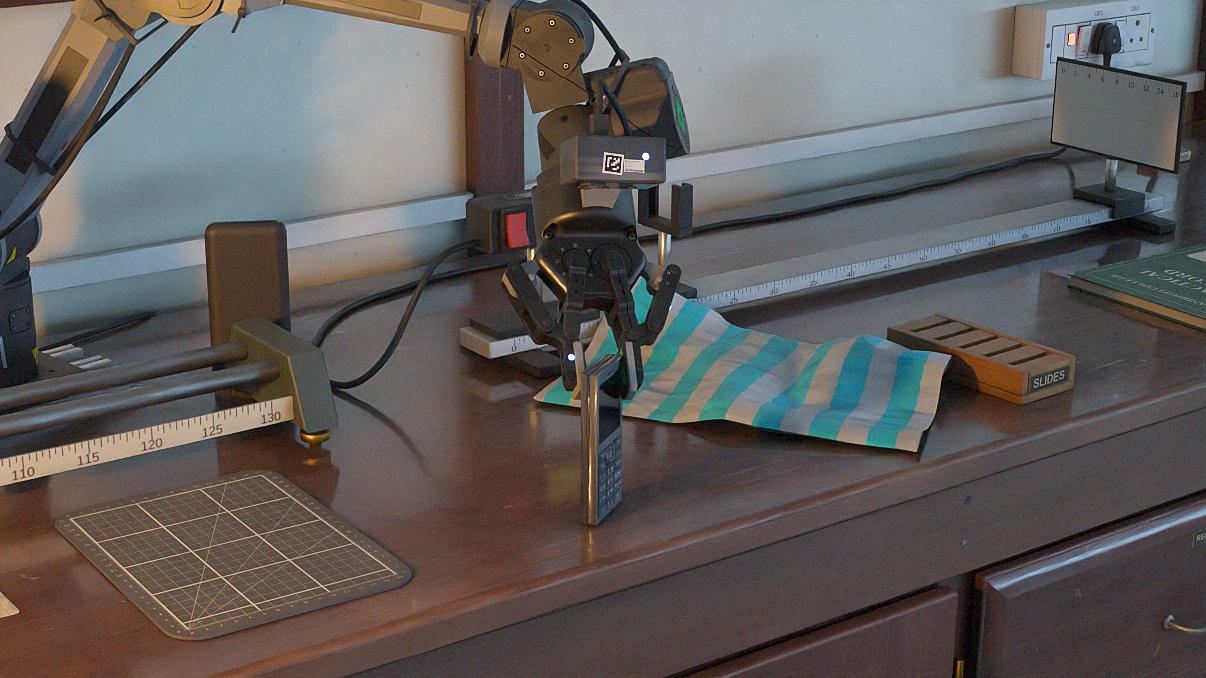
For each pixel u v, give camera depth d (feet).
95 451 4.847
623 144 4.583
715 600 4.856
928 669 5.335
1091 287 6.509
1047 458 5.472
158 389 4.986
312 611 4.284
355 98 6.585
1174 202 7.639
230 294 5.534
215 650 4.111
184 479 4.976
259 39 6.324
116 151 6.138
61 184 6.061
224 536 4.630
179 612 4.256
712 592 4.843
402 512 4.790
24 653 4.091
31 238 5.348
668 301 4.807
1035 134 8.598
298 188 6.547
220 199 6.391
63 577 4.435
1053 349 5.663
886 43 7.937
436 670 4.400
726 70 7.487
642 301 6.013
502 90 6.820
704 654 4.883
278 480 4.952
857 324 6.187
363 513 4.783
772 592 4.967
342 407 5.468
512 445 5.208
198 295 6.434
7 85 5.881
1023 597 5.497
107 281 6.234
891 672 5.248
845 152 7.960
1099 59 8.447
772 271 6.404
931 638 5.308
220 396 5.544
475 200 5.698
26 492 4.891
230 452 5.149
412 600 4.338
